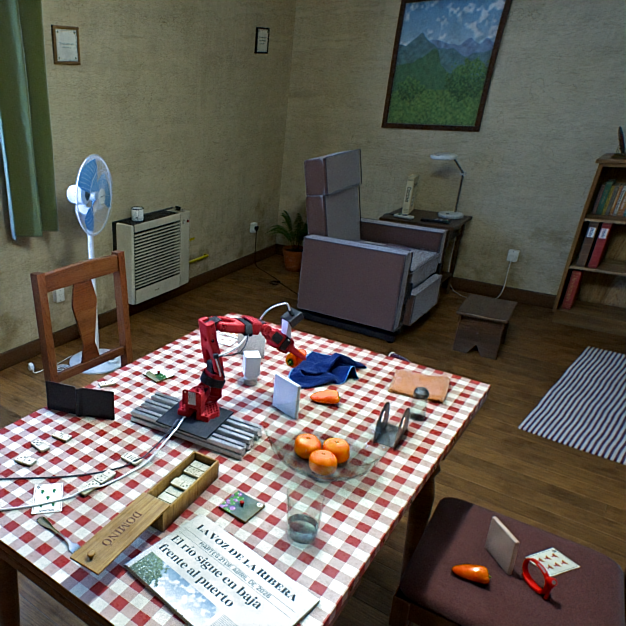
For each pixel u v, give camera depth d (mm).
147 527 1151
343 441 1417
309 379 1781
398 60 4596
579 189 4164
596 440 2901
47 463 1417
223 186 4810
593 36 3933
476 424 3016
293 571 1122
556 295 4421
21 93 2993
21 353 3590
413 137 4694
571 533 2340
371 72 4747
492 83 4283
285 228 5618
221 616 1019
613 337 3996
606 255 4162
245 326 1506
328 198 3977
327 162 3882
